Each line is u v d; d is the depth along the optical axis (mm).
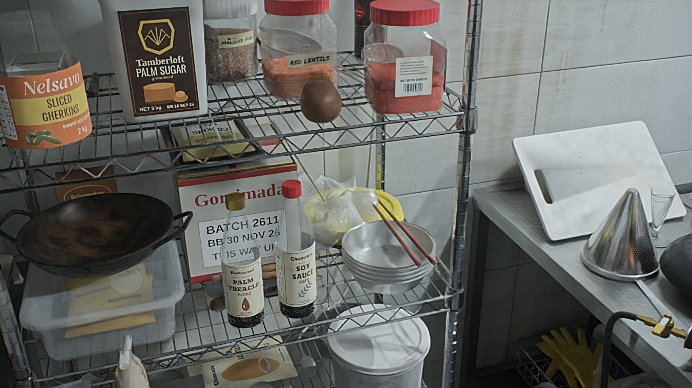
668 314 1207
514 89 1761
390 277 1280
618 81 1855
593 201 1655
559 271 1497
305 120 1616
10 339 1076
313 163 1671
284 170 1324
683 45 1871
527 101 1790
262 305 1235
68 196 1374
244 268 1171
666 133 1990
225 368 1634
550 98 1809
